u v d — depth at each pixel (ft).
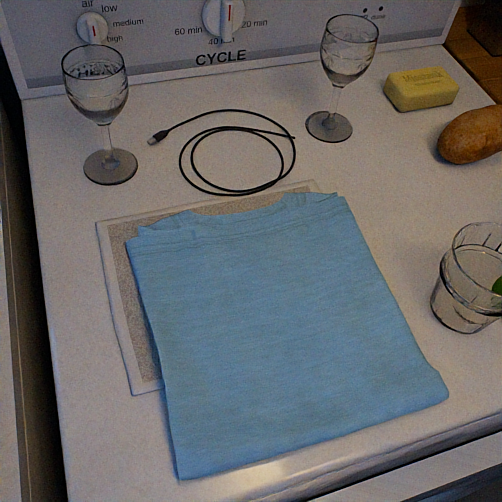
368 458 1.519
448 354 1.716
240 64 2.534
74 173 2.076
